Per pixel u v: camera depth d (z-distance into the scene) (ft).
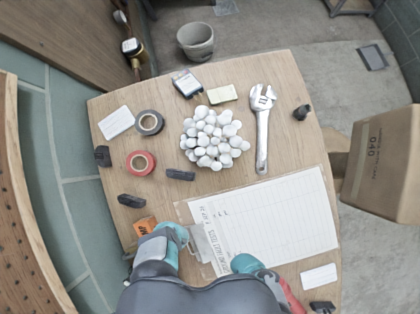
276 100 1.159
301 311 1.049
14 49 0.711
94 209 1.181
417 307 3.297
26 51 0.780
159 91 1.260
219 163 1.010
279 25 3.898
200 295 0.225
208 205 1.209
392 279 3.524
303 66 3.858
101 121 1.291
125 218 1.306
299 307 1.054
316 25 3.764
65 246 0.845
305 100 1.133
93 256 1.014
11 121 0.636
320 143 1.125
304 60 3.849
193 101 1.230
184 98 1.237
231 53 4.075
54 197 0.884
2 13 0.554
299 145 1.145
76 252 0.900
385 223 3.612
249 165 1.189
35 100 0.866
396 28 2.965
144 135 1.277
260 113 1.139
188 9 4.194
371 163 1.520
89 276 0.914
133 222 1.298
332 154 2.870
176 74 1.153
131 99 1.288
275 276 0.395
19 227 0.578
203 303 0.209
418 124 1.035
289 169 1.155
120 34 2.152
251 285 0.226
